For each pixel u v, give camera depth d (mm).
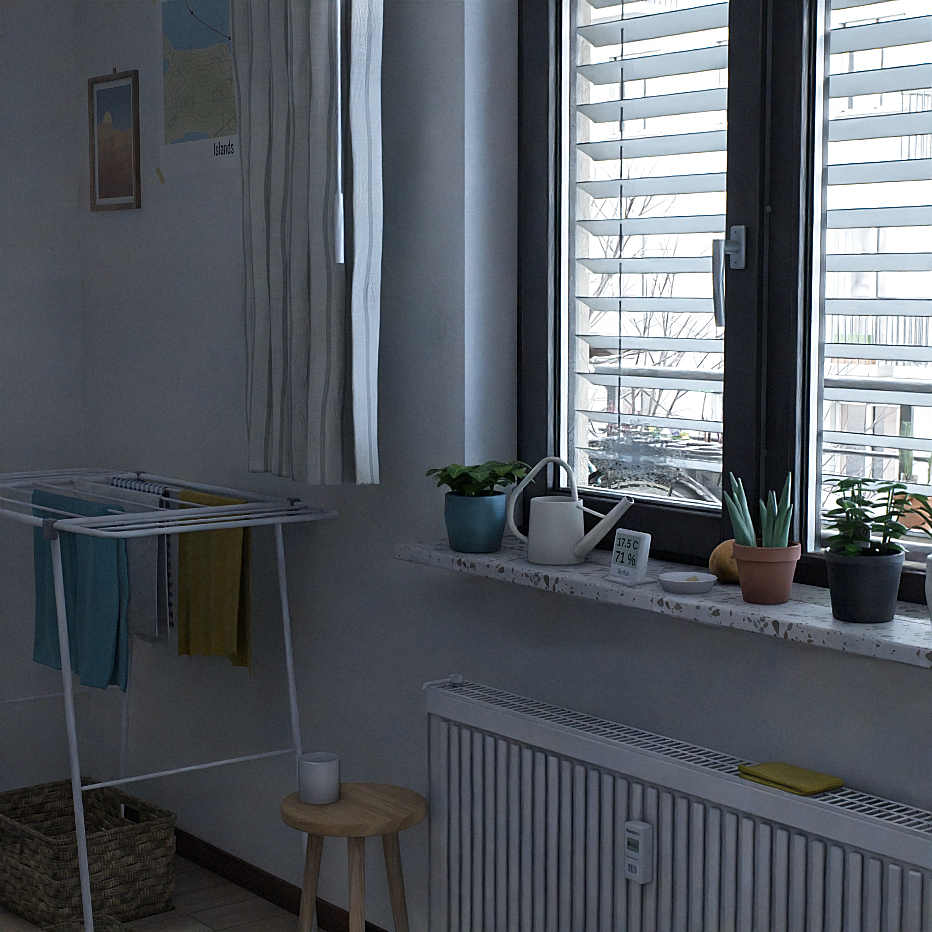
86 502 3607
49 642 3755
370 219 3197
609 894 2849
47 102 4419
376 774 3594
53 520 3334
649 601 2732
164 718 4299
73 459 4537
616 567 2858
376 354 3234
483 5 3242
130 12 4214
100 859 3751
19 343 4424
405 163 3388
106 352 4422
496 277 3310
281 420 3379
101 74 4351
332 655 3695
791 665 2693
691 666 2862
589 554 3132
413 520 3439
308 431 3256
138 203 4228
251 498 3783
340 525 3641
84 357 4520
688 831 2704
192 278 4060
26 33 4372
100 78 4326
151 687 4343
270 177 3340
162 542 3769
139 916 3824
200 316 4041
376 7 3171
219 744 4094
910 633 2421
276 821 3915
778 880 2556
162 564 3778
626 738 2840
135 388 4312
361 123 3171
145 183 4208
